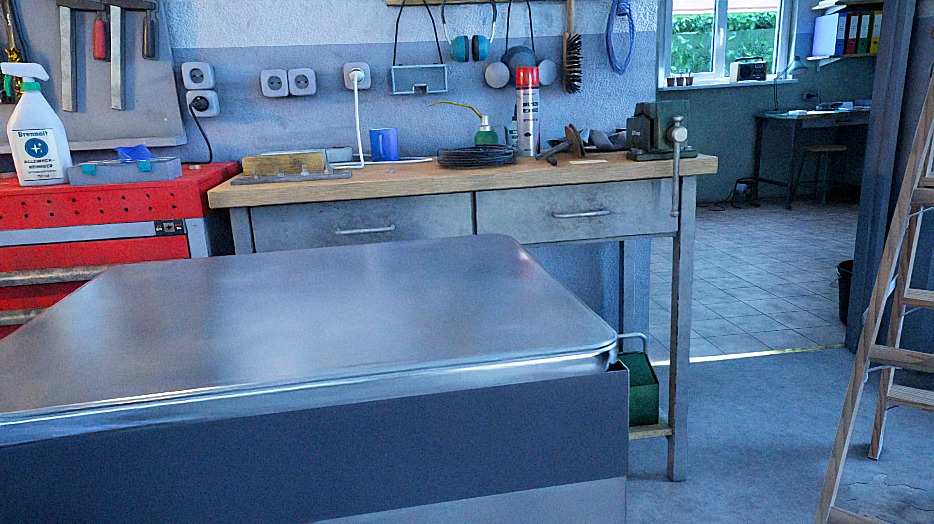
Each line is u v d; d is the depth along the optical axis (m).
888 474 1.810
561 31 1.918
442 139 1.947
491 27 1.887
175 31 1.783
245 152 1.883
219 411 0.566
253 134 1.874
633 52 1.961
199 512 0.586
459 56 1.812
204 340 0.681
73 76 1.750
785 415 2.138
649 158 1.544
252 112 1.859
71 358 0.653
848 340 2.623
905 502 1.693
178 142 1.763
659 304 3.250
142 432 0.560
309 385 0.574
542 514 0.653
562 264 2.102
